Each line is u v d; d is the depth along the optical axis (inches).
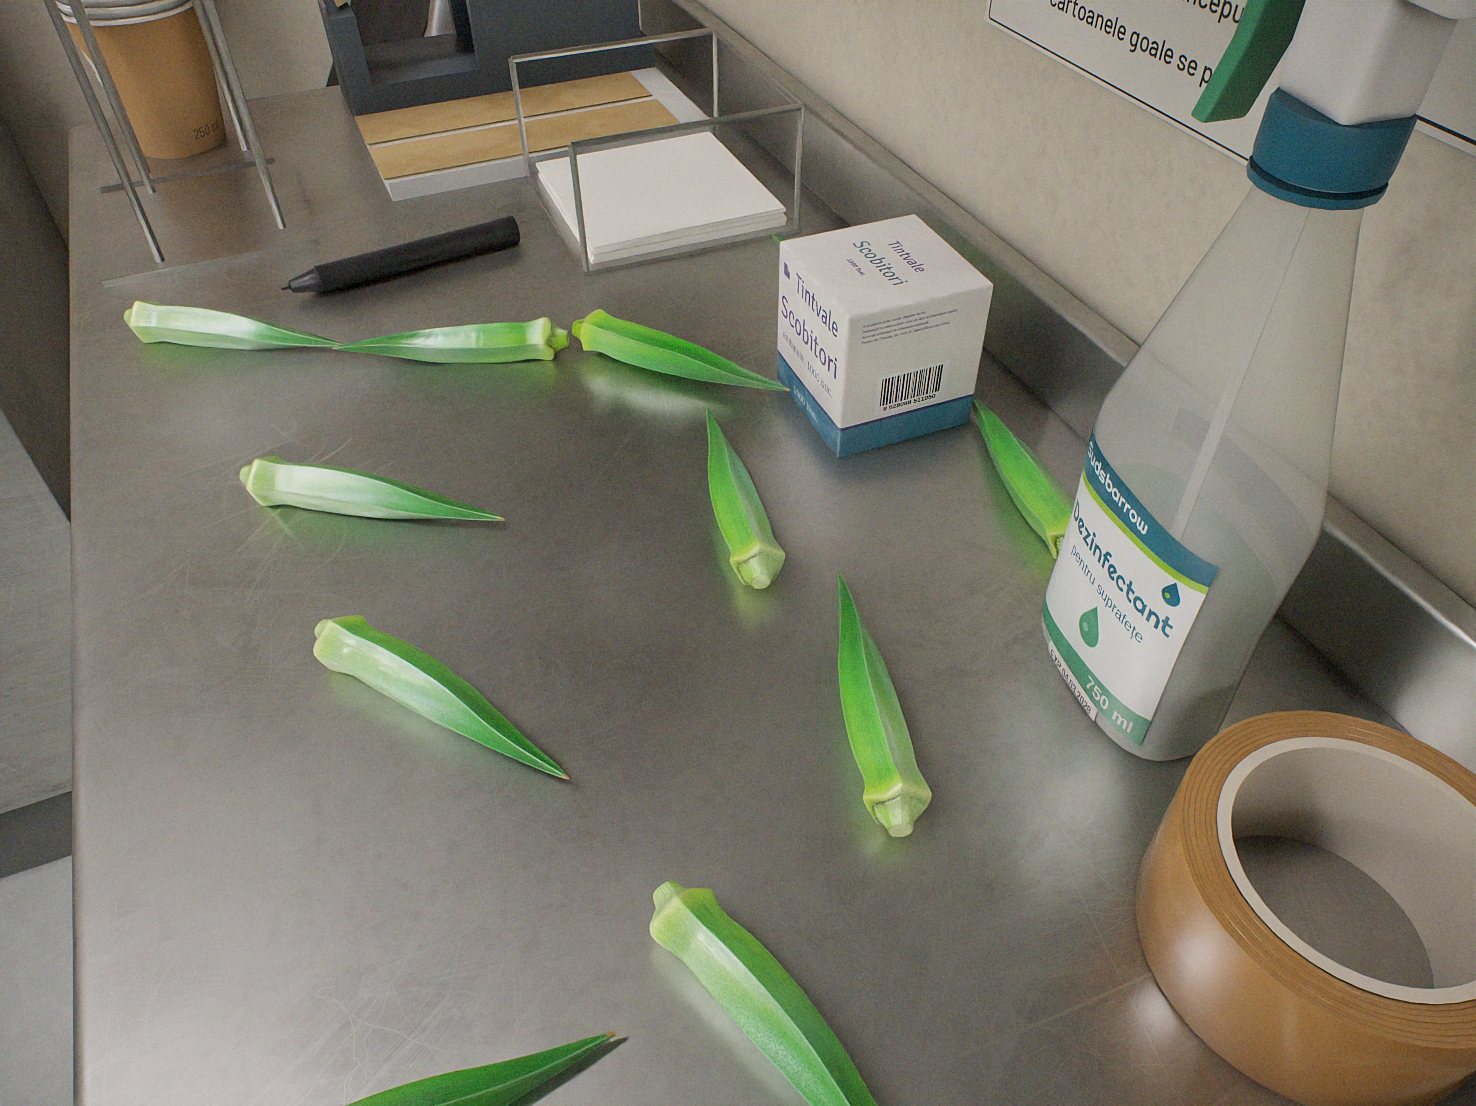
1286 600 16.19
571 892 13.14
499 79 29.79
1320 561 15.37
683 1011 12.10
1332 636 15.58
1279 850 13.58
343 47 27.63
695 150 27.23
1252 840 13.68
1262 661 15.81
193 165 27.35
